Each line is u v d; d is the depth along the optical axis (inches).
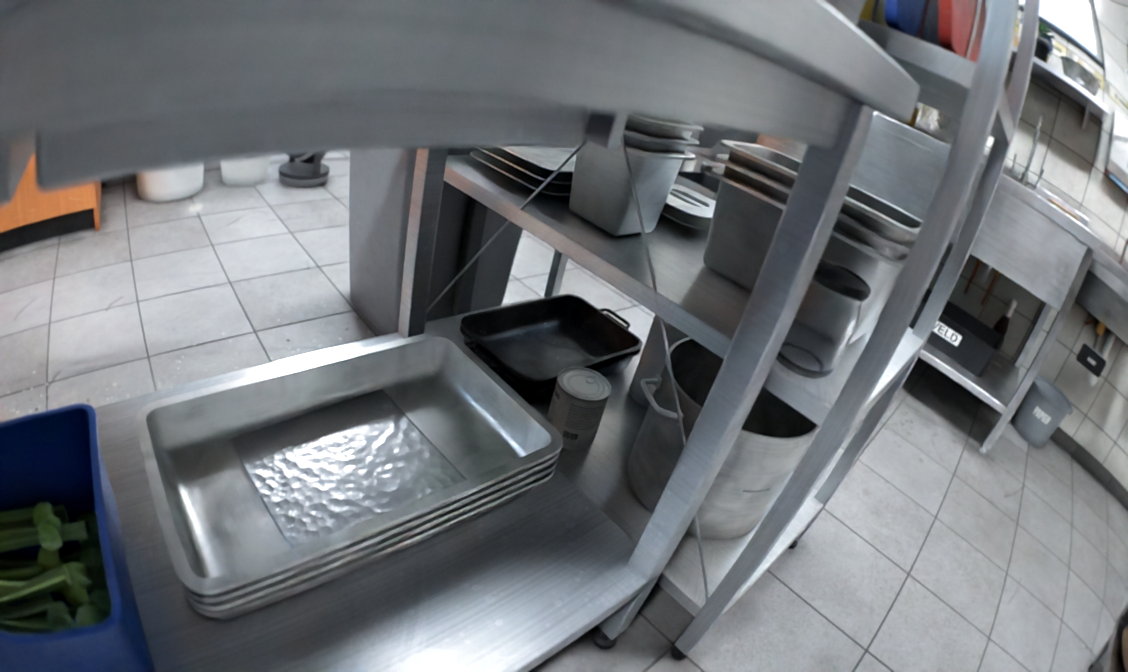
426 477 29.34
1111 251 58.73
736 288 32.10
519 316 51.84
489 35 7.19
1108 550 48.21
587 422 39.96
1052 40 56.44
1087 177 60.01
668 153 31.94
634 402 47.85
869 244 25.32
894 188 67.13
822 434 23.47
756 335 21.26
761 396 41.10
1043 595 41.30
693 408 32.67
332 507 26.03
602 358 46.70
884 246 24.72
